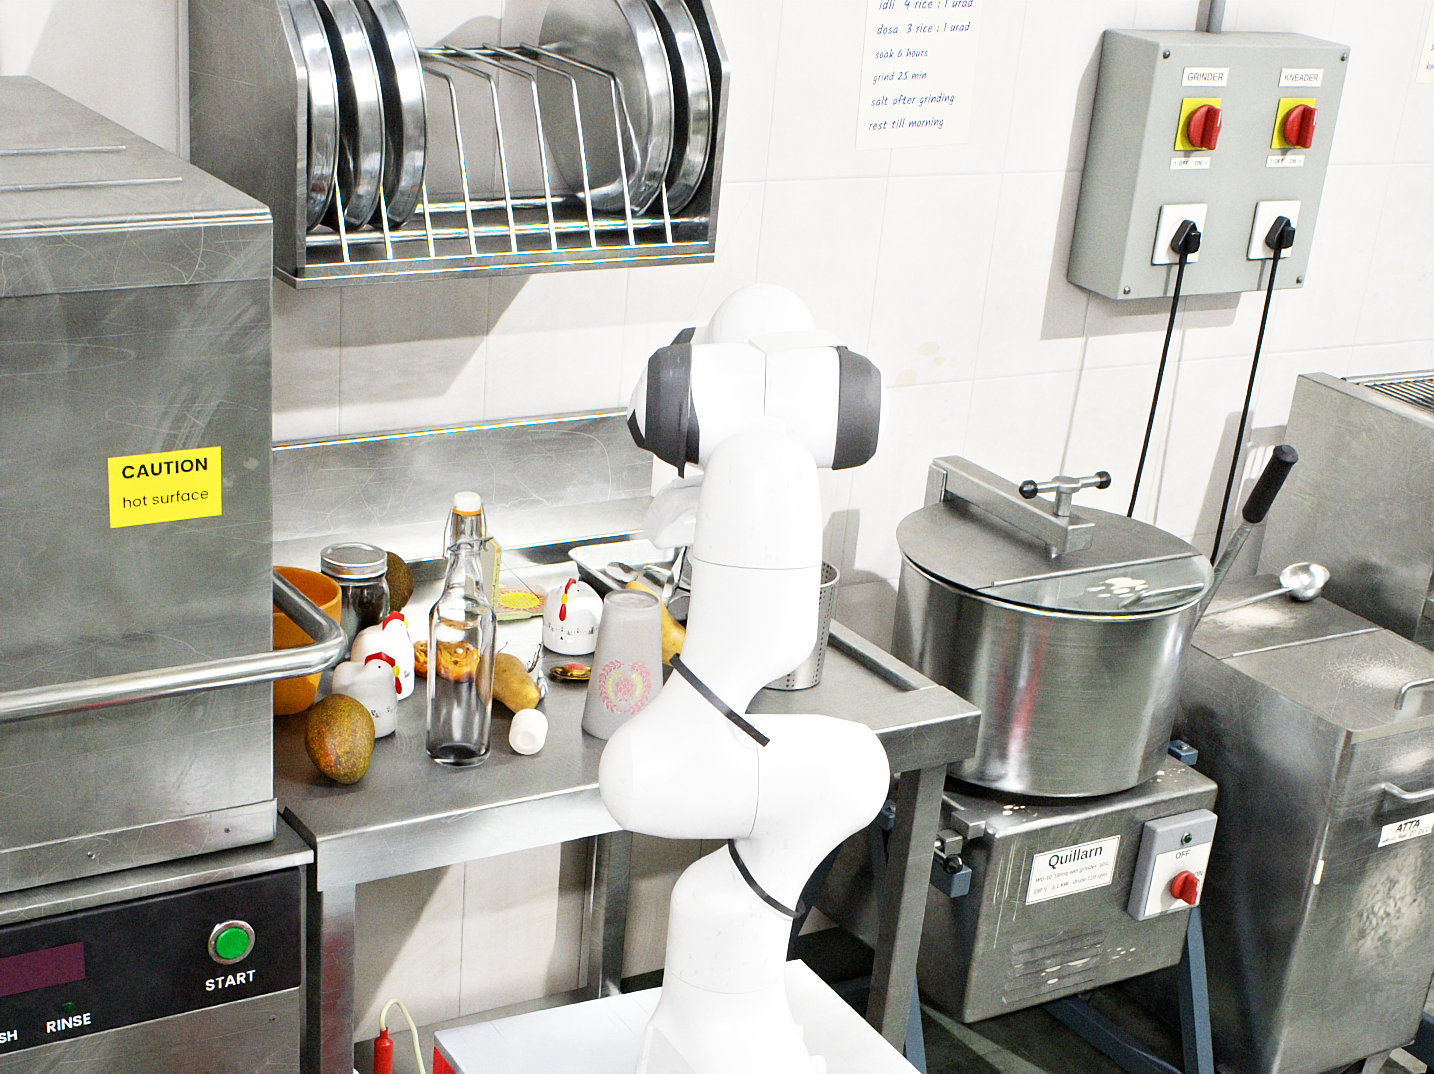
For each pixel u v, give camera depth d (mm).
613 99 2543
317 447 2792
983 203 3189
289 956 2229
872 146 3043
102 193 1888
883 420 1982
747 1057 2077
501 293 2853
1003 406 3386
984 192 3181
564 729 2479
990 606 2892
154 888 2114
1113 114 3175
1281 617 3428
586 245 2615
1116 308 3415
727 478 1905
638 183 2568
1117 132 3176
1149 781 3124
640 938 3499
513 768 2352
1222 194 3262
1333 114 3304
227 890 2154
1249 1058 3380
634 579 2859
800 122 2967
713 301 3027
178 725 2078
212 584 2030
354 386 2805
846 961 3770
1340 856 3192
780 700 2597
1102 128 3199
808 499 1917
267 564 2050
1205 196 3246
